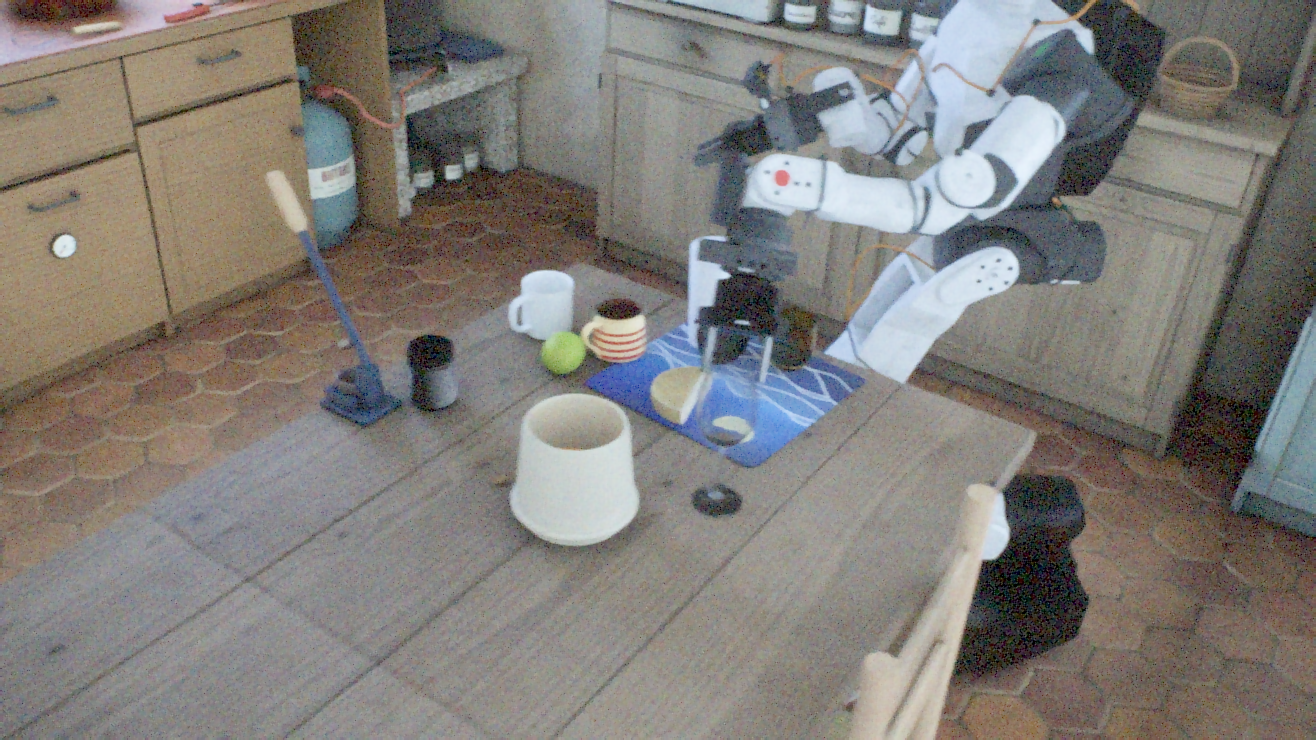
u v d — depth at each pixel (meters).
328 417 1.722
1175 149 2.689
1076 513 2.309
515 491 1.546
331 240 3.853
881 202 1.520
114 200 3.005
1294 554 2.730
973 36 1.795
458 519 1.536
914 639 1.268
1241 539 2.768
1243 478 2.789
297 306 3.514
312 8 3.309
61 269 2.947
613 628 1.377
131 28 2.932
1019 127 1.579
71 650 1.308
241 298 3.533
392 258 3.814
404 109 3.783
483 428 1.717
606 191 3.740
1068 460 3.013
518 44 4.336
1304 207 3.014
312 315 3.469
